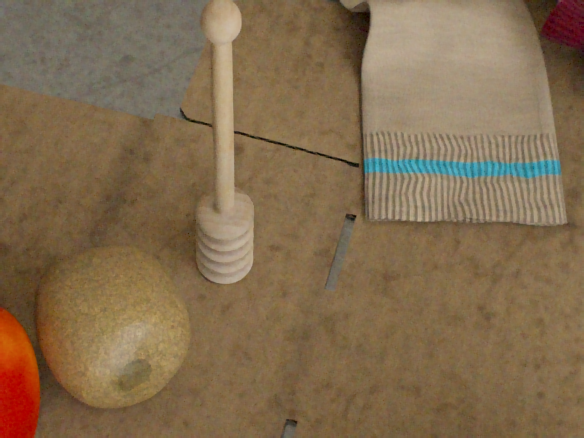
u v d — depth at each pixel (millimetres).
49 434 465
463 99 551
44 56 561
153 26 572
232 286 500
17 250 505
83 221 514
